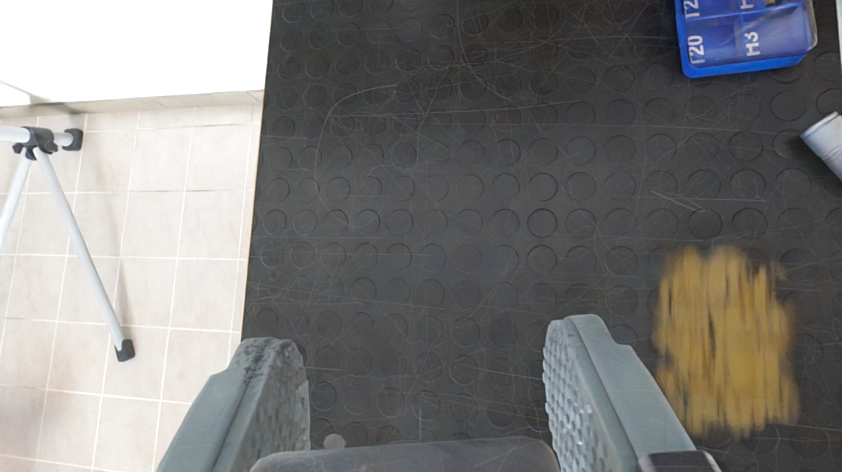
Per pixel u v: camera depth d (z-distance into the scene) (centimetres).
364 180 47.7
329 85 50.1
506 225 44.0
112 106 165.9
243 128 158.0
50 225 169.9
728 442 37.7
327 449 5.4
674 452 8.1
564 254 42.5
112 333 152.4
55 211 170.3
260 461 5.3
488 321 43.1
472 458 5.1
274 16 52.9
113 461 150.9
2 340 167.2
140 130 167.2
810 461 36.3
